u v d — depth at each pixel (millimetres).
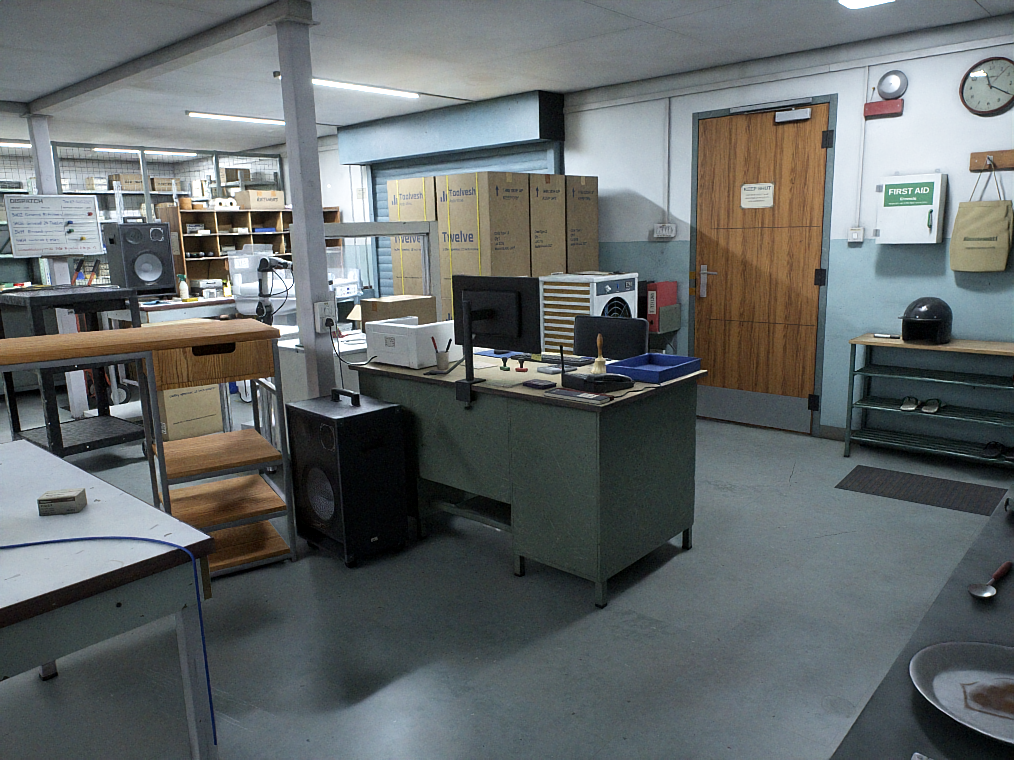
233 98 5322
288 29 3121
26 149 7942
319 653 2448
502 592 2818
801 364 4679
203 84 4802
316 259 3334
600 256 5554
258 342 2917
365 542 3052
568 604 2714
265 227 7239
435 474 3161
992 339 3974
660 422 2841
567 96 5517
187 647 1515
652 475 2840
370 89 4985
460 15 3418
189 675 1526
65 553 1444
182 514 3010
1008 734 730
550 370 3029
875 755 711
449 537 3334
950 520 3358
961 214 3914
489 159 6098
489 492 2956
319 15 3353
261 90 5056
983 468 4027
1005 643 889
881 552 3059
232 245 6982
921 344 3941
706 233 4960
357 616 2675
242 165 8682
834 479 3925
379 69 4507
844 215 4366
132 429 4614
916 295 4182
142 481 4232
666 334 5289
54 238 5473
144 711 2178
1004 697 784
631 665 2328
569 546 2718
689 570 2950
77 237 5585
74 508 1652
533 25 3625
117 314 6165
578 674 2290
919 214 3989
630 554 2782
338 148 6953
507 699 2179
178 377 2786
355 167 7304
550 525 2764
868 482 3857
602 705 2140
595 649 2422
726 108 4736
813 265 4530
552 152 5591
